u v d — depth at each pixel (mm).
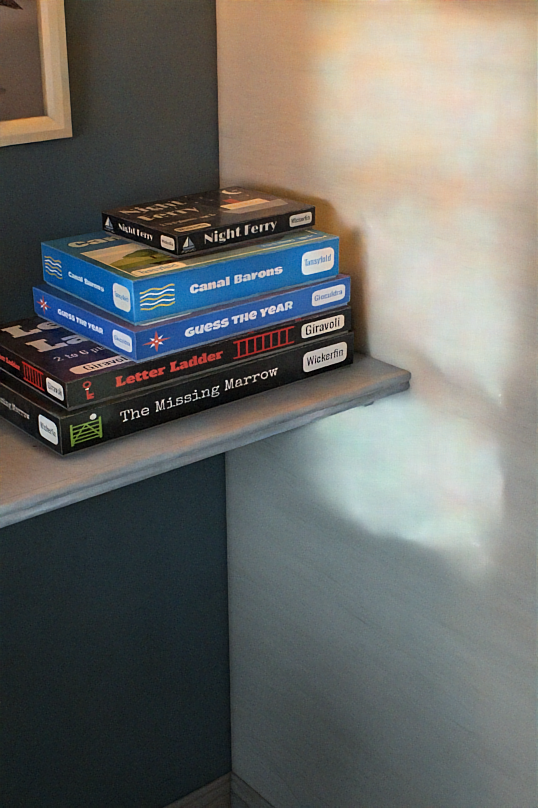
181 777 2335
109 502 2005
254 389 1605
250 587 2190
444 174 1553
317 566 2004
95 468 1408
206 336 1526
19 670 1990
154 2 1766
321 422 1895
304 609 2068
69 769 2134
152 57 1793
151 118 1825
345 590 1959
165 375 1503
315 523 1978
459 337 1606
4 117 1654
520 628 1655
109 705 2149
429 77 1530
